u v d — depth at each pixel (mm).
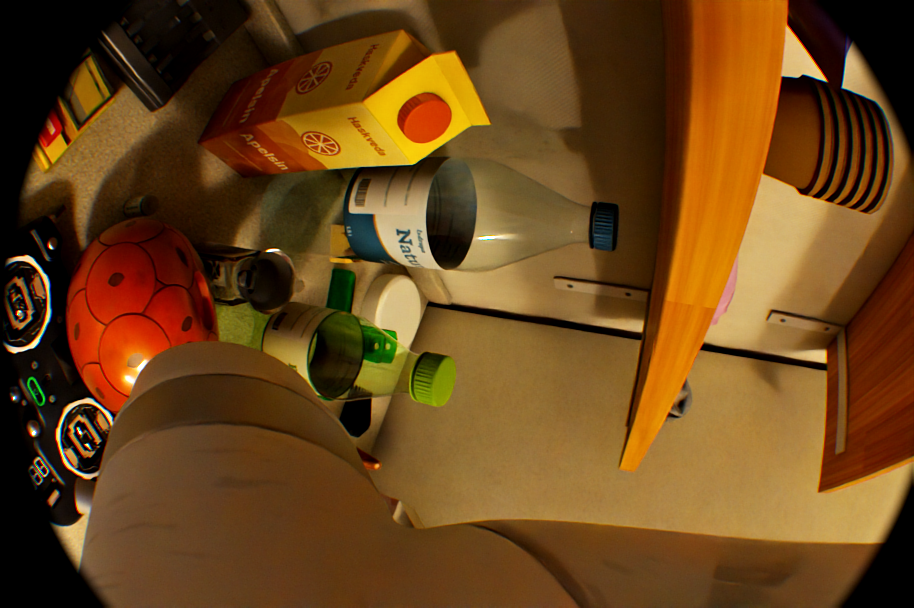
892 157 99
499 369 656
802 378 502
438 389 277
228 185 331
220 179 320
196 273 220
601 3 223
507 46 283
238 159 308
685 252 119
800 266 366
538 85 311
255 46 306
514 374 646
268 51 313
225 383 79
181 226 292
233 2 238
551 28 257
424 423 647
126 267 158
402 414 663
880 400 279
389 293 561
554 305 637
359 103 216
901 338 251
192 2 201
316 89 235
